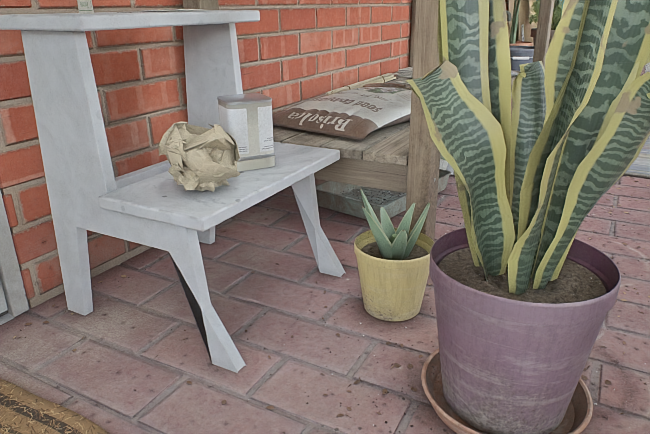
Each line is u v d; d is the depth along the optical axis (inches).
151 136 45.73
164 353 33.39
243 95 36.26
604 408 28.51
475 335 24.20
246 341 34.56
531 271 26.47
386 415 28.19
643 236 49.27
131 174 37.75
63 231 35.28
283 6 59.67
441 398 28.91
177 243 30.33
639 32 21.24
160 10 36.15
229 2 51.50
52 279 39.47
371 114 48.16
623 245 47.45
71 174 32.89
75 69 29.64
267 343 34.29
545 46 84.99
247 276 42.90
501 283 26.10
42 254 38.40
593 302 22.33
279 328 35.85
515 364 23.84
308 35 65.03
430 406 28.91
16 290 37.12
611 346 33.66
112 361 32.69
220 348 31.56
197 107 43.78
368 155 42.28
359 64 79.04
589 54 18.65
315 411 28.50
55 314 37.83
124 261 45.44
